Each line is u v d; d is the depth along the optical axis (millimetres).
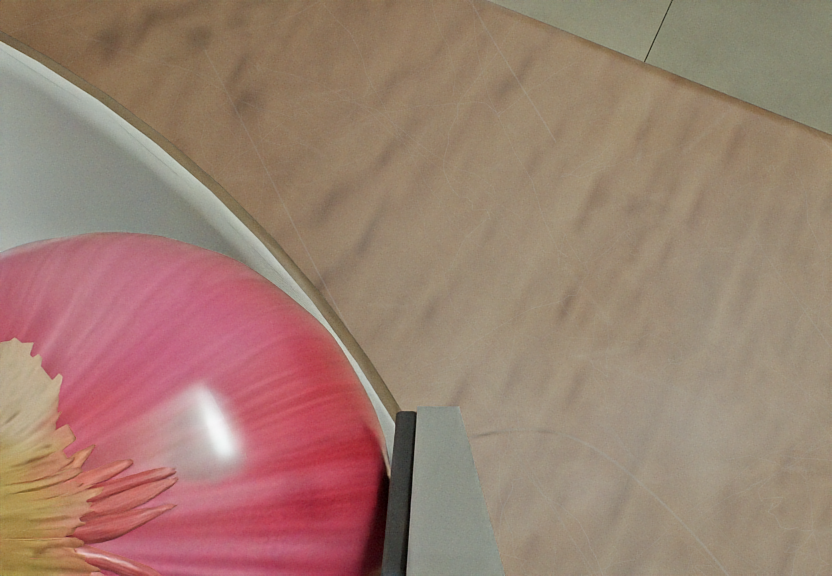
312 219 295
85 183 206
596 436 280
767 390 284
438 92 305
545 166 299
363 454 133
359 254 292
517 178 298
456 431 132
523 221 295
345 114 303
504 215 295
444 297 289
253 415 125
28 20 309
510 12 312
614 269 292
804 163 300
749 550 273
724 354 286
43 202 215
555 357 285
